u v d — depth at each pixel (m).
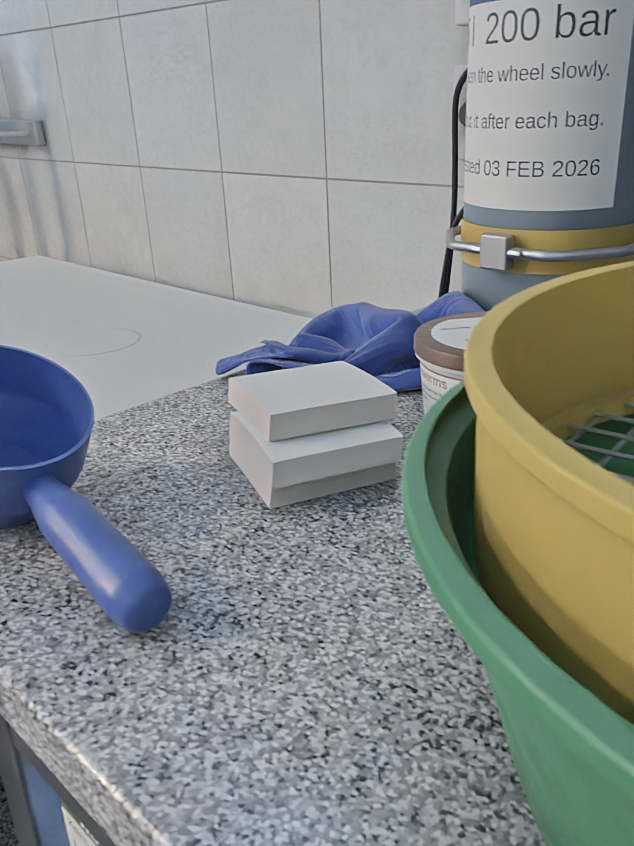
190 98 1.063
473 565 0.248
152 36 1.078
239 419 0.447
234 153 1.034
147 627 0.320
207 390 0.587
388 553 0.373
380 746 0.265
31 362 0.438
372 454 0.419
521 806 0.241
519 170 0.566
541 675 0.144
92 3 1.151
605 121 0.542
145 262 1.269
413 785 0.250
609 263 0.583
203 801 0.248
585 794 0.165
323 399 0.426
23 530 0.408
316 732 0.272
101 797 0.262
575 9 0.515
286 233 1.011
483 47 0.562
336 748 0.265
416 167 0.836
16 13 1.307
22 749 0.465
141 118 1.155
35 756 0.449
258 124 0.985
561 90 0.535
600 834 0.168
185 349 0.826
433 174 0.824
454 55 0.764
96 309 0.998
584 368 0.305
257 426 0.428
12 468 0.363
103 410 0.676
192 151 1.095
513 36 0.538
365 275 0.936
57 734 0.279
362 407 0.428
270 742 0.269
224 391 0.584
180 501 0.429
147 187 1.199
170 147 1.127
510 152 0.566
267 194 1.014
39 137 1.361
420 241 0.863
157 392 0.711
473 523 0.240
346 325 0.651
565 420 0.298
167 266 1.228
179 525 0.406
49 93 1.313
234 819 0.241
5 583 0.364
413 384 0.558
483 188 0.594
